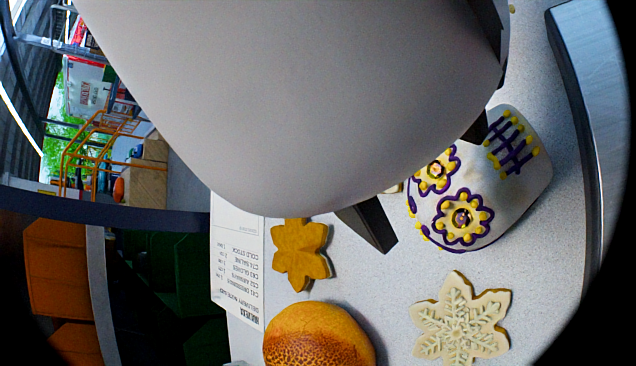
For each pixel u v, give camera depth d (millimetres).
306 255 260
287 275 292
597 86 87
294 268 268
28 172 6339
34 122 6770
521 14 156
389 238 55
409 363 167
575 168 118
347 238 245
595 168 87
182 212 435
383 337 193
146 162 3354
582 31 93
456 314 148
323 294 251
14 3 2968
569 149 123
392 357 180
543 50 143
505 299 127
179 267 488
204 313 485
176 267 480
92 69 4899
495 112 117
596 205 82
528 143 96
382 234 53
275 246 315
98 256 324
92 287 300
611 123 79
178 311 456
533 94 148
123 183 3467
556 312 100
